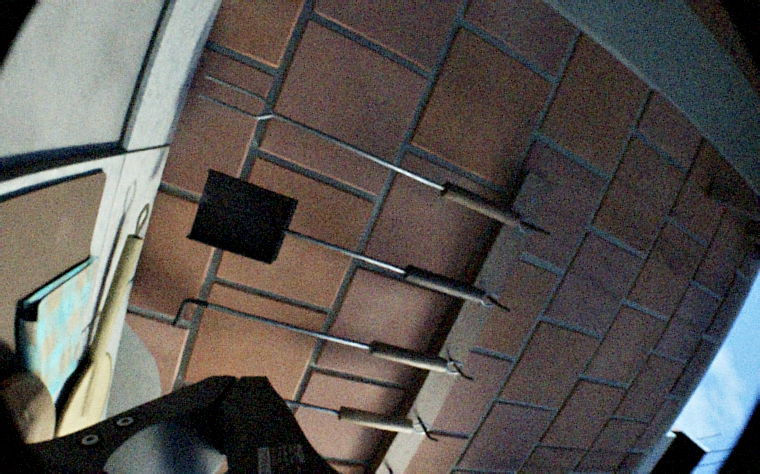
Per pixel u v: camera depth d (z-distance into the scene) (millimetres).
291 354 592
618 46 567
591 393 801
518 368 719
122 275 370
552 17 534
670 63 601
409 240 585
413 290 609
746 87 669
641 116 626
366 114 510
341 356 613
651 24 570
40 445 63
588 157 620
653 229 706
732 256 807
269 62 462
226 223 456
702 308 829
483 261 598
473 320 623
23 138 183
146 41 298
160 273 508
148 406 90
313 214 535
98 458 64
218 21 434
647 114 622
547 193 586
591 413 824
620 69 587
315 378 615
